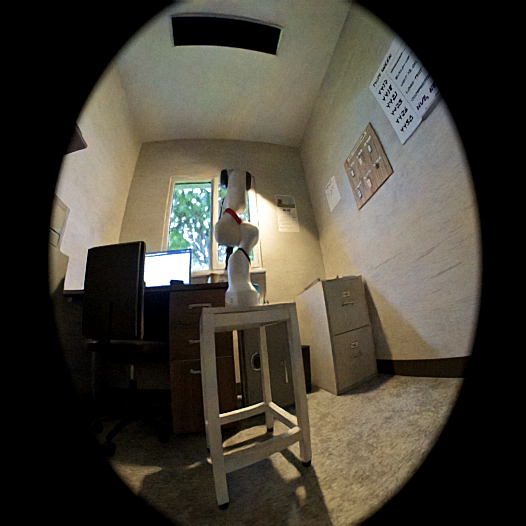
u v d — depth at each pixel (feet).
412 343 2.967
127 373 4.126
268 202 7.044
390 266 3.643
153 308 4.410
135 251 2.478
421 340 2.748
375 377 3.714
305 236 6.977
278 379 3.493
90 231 3.616
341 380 3.579
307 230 7.090
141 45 3.544
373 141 3.768
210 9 3.384
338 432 2.154
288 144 8.363
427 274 2.667
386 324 3.752
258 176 7.339
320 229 6.942
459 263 1.993
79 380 2.710
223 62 4.846
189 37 3.761
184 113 6.098
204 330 1.632
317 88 5.991
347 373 3.657
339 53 4.449
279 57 4.948
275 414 2.406
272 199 7.137
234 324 1.793
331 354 3.744
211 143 7.347
